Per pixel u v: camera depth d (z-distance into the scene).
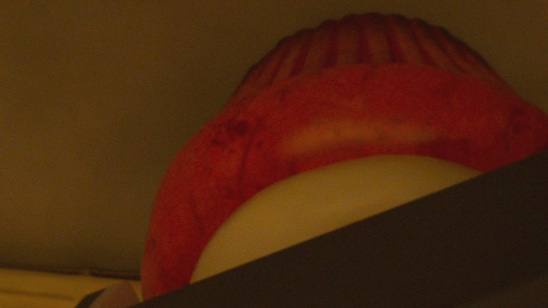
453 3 0.178
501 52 0.183
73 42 0.186
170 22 0.183
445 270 0.070
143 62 0.187
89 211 0.207
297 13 0.181
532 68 0.185
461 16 0.180
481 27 0.181
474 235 0.074
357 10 0.180
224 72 0.188
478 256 0.070
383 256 0.077
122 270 0.215
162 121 0.194
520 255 0.067
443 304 0.066
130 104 0.193
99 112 0.194
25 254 0.214
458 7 0.179
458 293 0.066
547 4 0.178
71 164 0.201
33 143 0.198
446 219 0.079
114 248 0.212
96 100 0.192
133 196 0.204
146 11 0.182
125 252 0.212
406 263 0.074
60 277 0.206
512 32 0.181
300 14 0.181
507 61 0.184
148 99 0.192
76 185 0.203
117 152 0.199
